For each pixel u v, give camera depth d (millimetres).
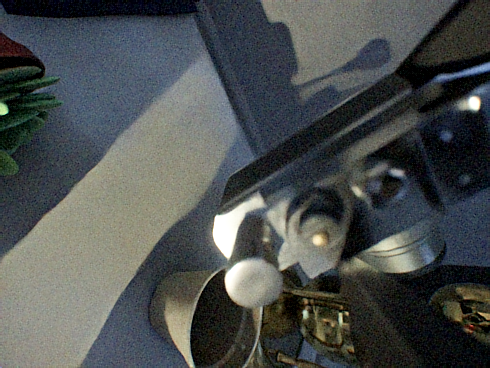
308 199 71
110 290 202
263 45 1221
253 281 77
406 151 69
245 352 207
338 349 296
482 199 1044
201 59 356
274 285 77
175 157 280
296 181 84
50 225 178
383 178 65
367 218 75
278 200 79
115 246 211
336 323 298
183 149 292
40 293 167
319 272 81
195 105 323
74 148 199
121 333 203
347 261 78
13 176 167
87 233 196
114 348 197
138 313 216
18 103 128
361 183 69
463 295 204
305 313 332
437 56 76
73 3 207
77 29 218
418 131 67
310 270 81
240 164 383
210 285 256
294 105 1284
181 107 301
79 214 193
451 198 72
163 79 286
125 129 237
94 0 220
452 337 53
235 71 1372
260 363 297
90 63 221
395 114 83
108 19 243
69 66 207
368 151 70
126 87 246
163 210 256
